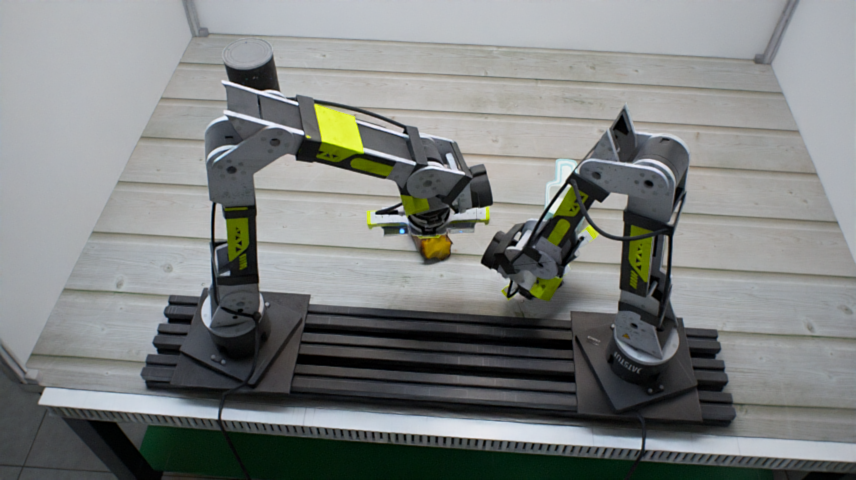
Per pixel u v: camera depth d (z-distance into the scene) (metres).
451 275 1.239
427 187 0.886
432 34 1.694
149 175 1.403
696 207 1.350
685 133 1.494
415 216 0.938
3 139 1.028
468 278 1.235
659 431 1.049
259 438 1.557
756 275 1.241
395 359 1.081
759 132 1.498
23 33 1.058
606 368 1.047
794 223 1.324
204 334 1.084
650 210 0.807
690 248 1.282
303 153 0.789
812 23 1.466
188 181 1.392
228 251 0.889
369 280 1.231
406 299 1.204
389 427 1.052
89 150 1.276
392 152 0.853
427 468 1.514
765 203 1.358
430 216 0.936
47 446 1.784
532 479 1.499
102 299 1.201
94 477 1.732
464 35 1.689
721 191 1.379
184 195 1.366
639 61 1.665
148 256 1.265
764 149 1.462
